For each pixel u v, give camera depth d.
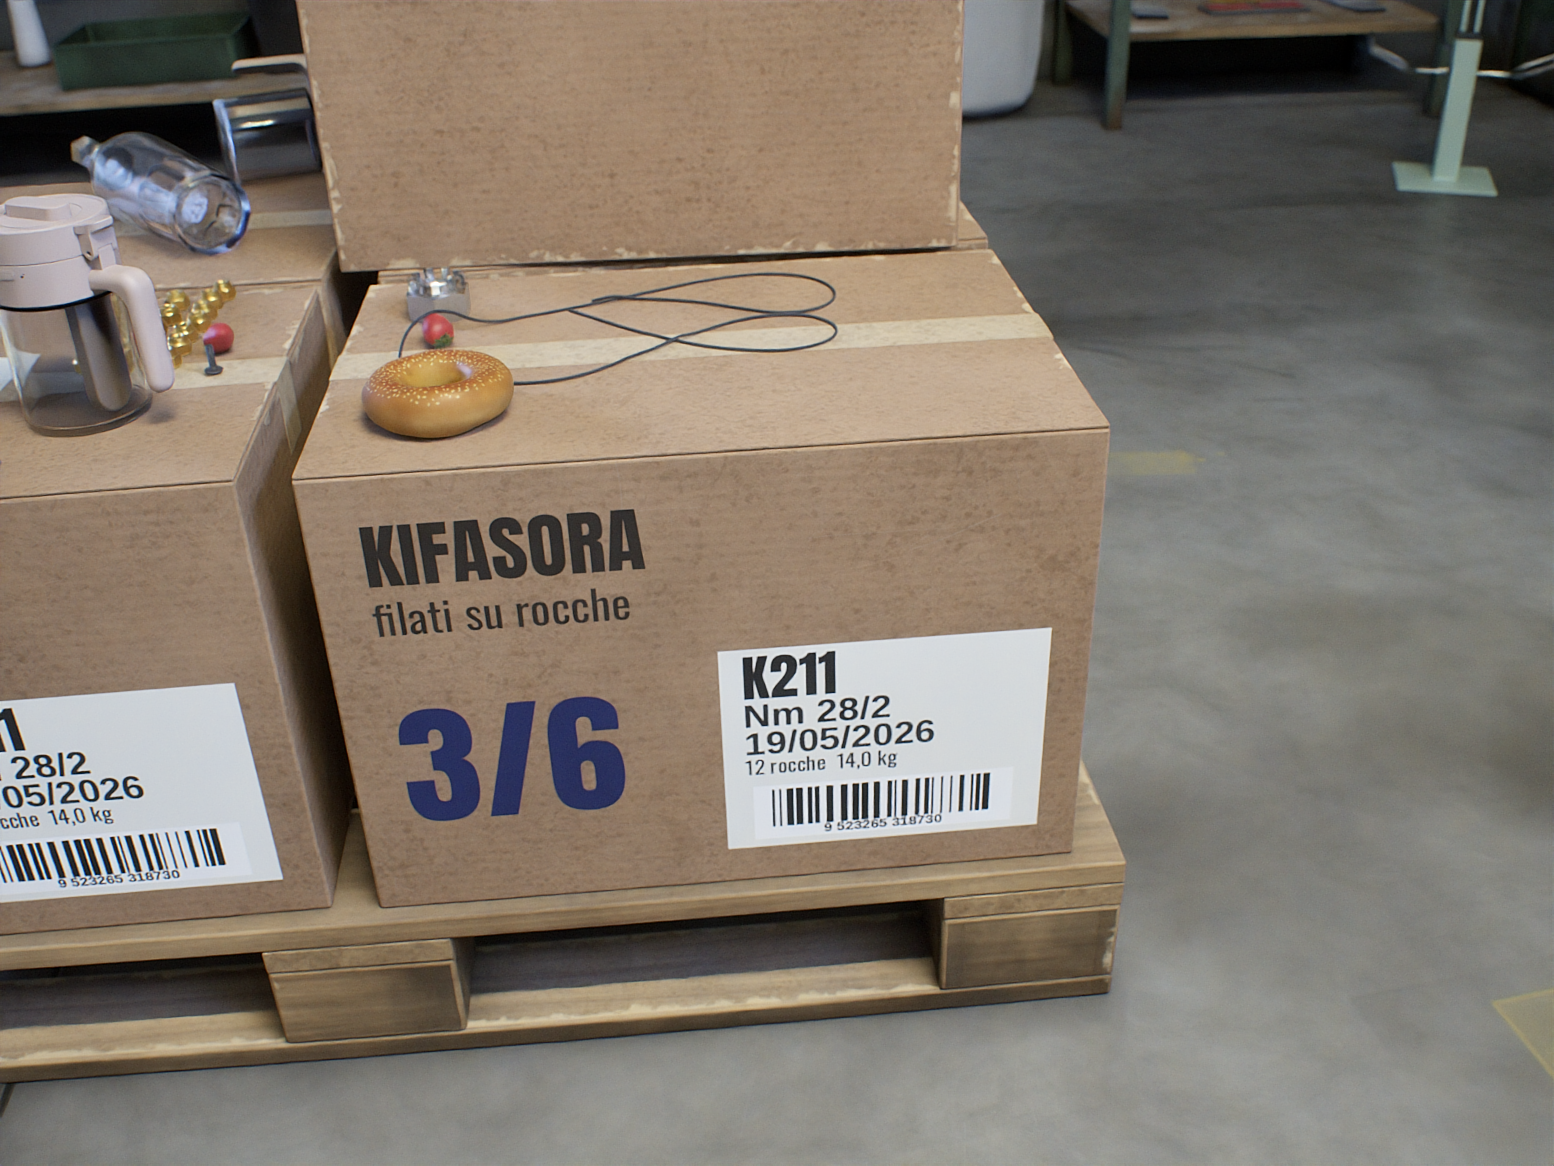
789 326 1.189
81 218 1.002
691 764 1.128
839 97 1.271
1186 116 3.774
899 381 1.090
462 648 1.061
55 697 1.053
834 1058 1.217
